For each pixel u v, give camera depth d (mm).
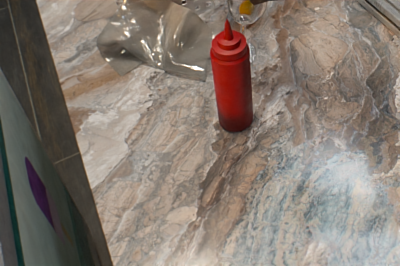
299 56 839
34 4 2028
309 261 565
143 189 633
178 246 576
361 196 632
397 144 698
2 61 1759
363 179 652
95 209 1319
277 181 647
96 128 709
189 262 561
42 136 1504
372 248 579
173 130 709
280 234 590
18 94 1637
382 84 791
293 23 910
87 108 738
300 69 814
